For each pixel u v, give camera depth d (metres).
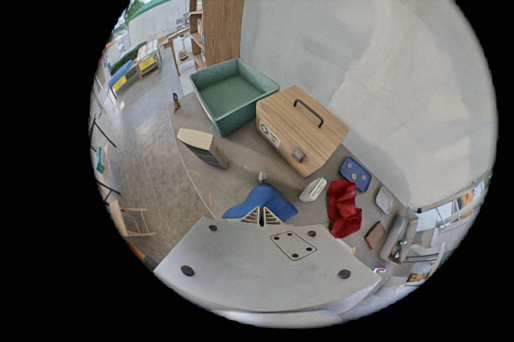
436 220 0.817
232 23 0.608
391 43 0.323
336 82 0.639
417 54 0.269
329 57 0.576
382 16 0.283
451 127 0.241
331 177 0.454
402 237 0.286
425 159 0.414
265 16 0.681
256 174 0.396
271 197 0.188
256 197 0.188
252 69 0.572
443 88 0.238
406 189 0.554
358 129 0.680
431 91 0.296
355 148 0.756
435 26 0.124
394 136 0.523
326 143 0.351
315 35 0.537
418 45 0.244
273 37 0.759
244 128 0.490
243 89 0.620
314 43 0.570
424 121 0.363
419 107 0.367
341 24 0.430
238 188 0.350
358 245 0.285
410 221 0.335
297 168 0.422
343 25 0.428
